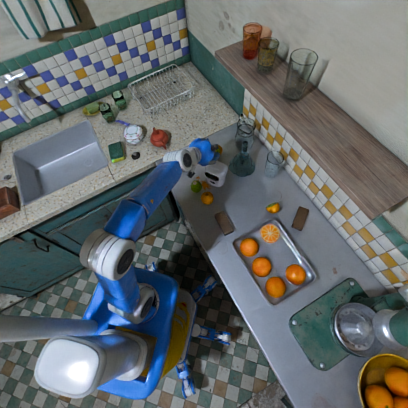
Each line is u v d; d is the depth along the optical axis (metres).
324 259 0.947
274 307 0.885
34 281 1.574
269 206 1.022
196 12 1.189
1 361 1.621
